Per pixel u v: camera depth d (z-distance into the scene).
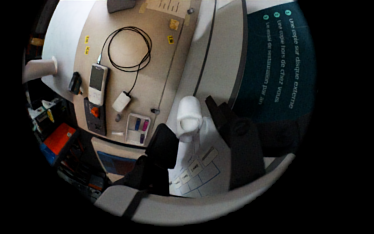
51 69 0.170
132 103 0.251
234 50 0.101
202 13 0.220
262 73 0.057
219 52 0.133
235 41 0.100
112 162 0.256
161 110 0.278
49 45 0.155
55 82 0.214
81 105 0.205
